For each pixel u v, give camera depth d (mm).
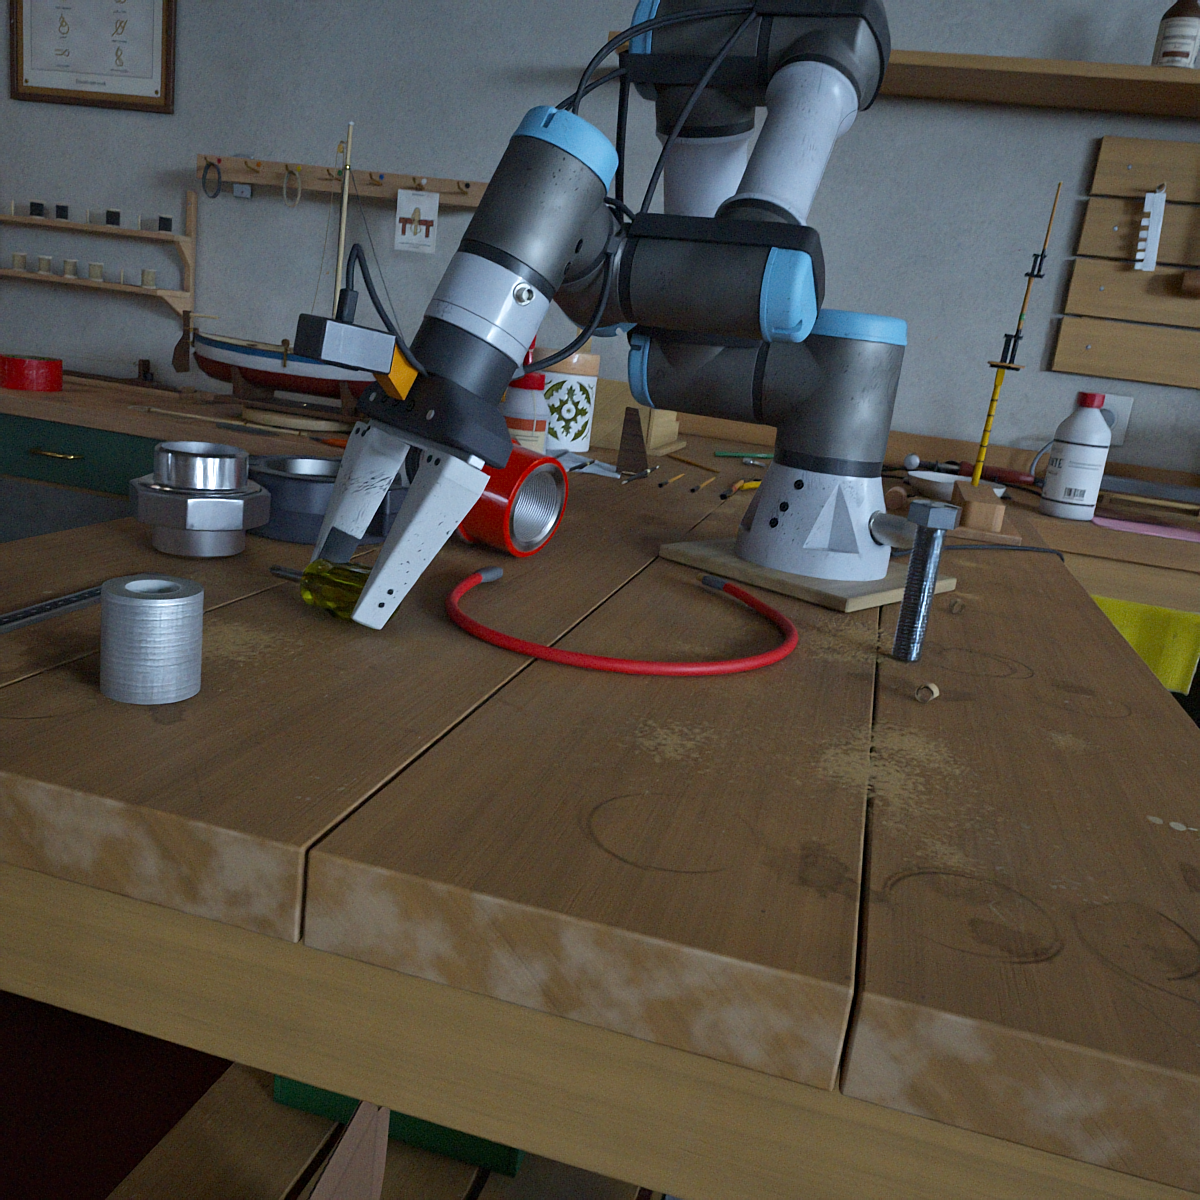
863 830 446
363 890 372
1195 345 1817
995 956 362
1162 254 1802
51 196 2334
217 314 2291
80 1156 1318
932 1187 364
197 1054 1514
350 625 631
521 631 662
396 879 367
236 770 428
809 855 417
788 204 673
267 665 548
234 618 617
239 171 2084
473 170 2088
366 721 493
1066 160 1827
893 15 1849
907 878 409
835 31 723
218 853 384
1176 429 1868
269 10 2126
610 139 2011
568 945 356
